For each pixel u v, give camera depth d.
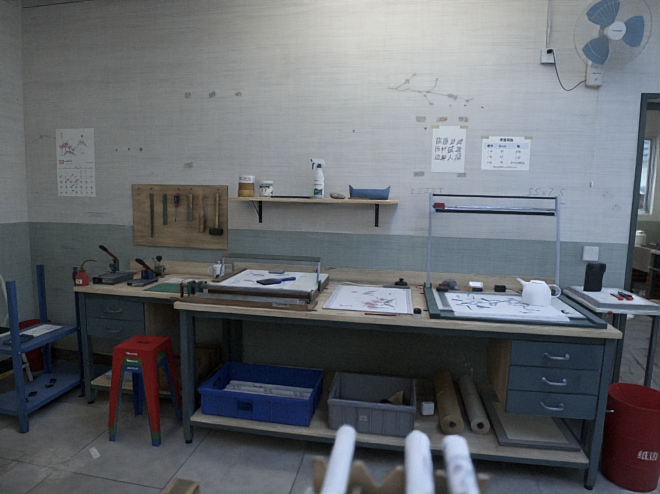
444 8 2.596
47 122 3.156
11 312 2.231
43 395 2.510
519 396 1.974
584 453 2.037
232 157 2.937
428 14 2.616
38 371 3.142
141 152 3.050
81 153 3.134
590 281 2.439
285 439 2.381
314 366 3.010
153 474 2.035
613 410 2.001
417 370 2.888
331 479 0.812
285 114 2.841
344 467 0.857
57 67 3.090
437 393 2.474
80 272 2.607
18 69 3.111
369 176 2.794
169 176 3.033
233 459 2.182
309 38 2.757
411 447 0.910
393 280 2.823
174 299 2.348
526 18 2.523
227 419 2.284
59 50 3.072
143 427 2.450
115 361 2.268
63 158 3.165
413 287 2.714
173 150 3.006
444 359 2.848
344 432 0.978
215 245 3.017
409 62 2.669
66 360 3.365
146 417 2.562
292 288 2.322
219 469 2.096
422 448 0.902
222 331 3.031
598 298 2.285
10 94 3.059
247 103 2.876
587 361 1.903
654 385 3.116
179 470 2.075
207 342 3.132
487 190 2.678
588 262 2.623
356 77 2.735
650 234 5.953
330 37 2.734
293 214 2.910
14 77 3.082
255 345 3.069
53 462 2.081
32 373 3.102
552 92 2.547
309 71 2.781
